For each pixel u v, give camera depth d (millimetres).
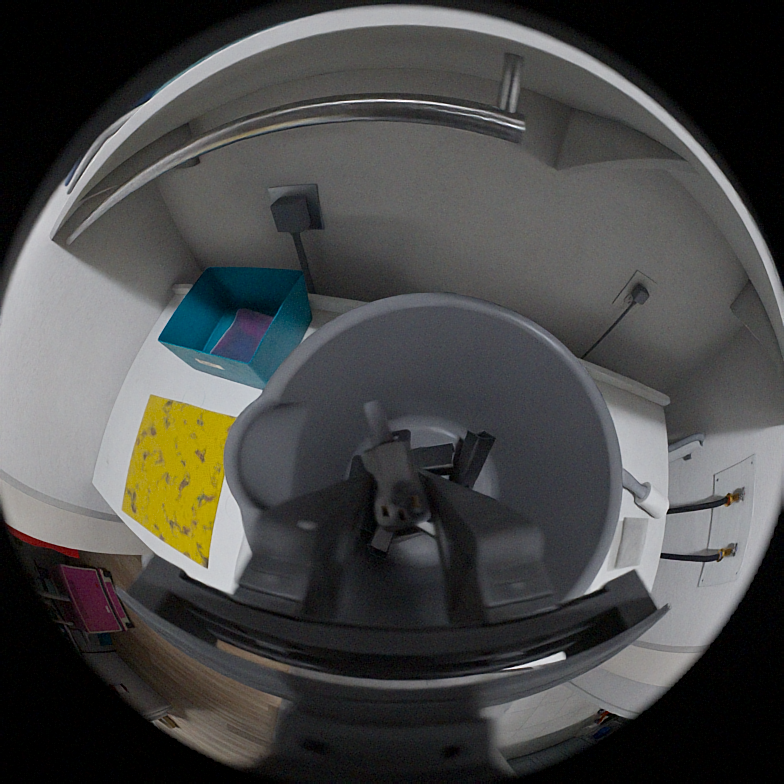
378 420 155
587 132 136
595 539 169
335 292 697
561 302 508
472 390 360
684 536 318
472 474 369
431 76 177
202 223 511
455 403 398
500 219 393
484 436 385
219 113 222
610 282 401
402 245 512
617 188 228
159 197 394
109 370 434
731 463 214
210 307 512
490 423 382
